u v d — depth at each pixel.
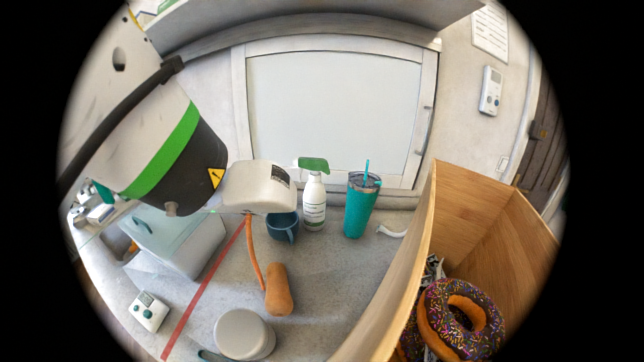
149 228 0.232
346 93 0.405
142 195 0.069
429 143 0.446
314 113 0.445
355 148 0.479
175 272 0.268
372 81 0.377
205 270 0.307
